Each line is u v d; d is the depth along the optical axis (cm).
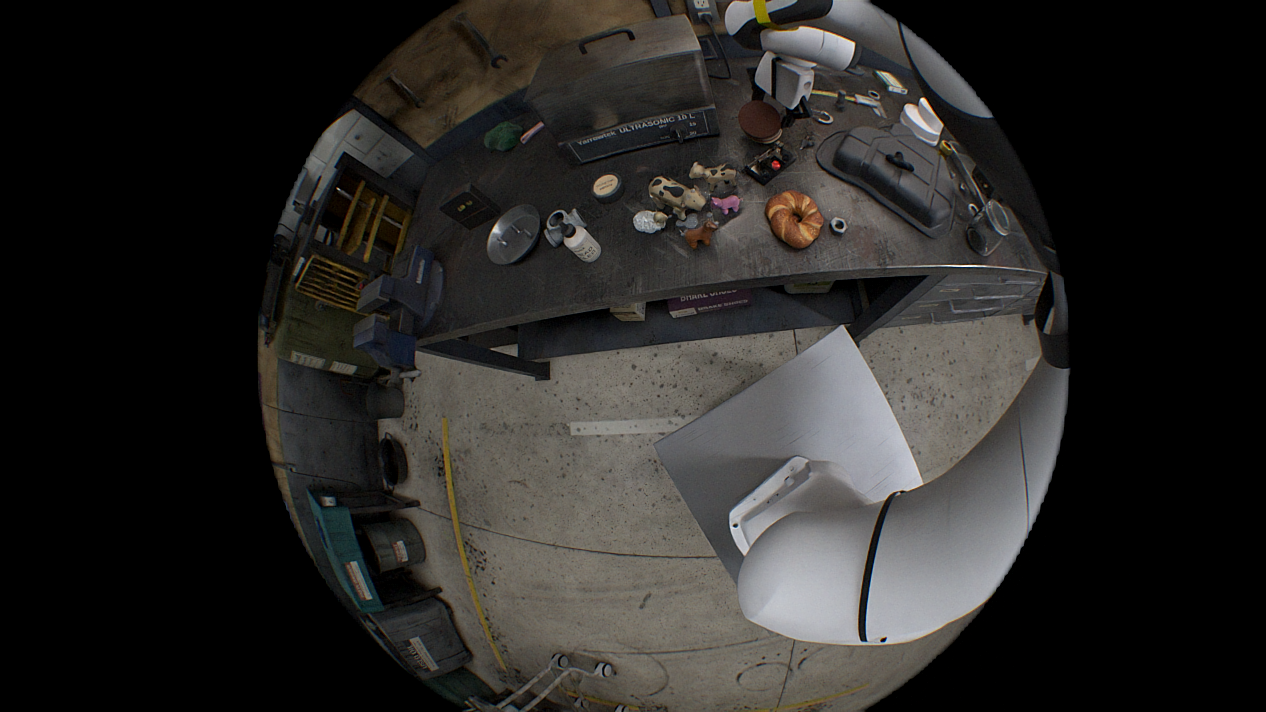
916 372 122.2
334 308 119.3
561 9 43.9
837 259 53.2
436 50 40.2
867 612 11.5
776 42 24.5
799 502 40.7
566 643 137.8
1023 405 6.8
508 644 145.3
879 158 47.9
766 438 54.0
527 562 151.6
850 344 52.8
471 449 170.6
